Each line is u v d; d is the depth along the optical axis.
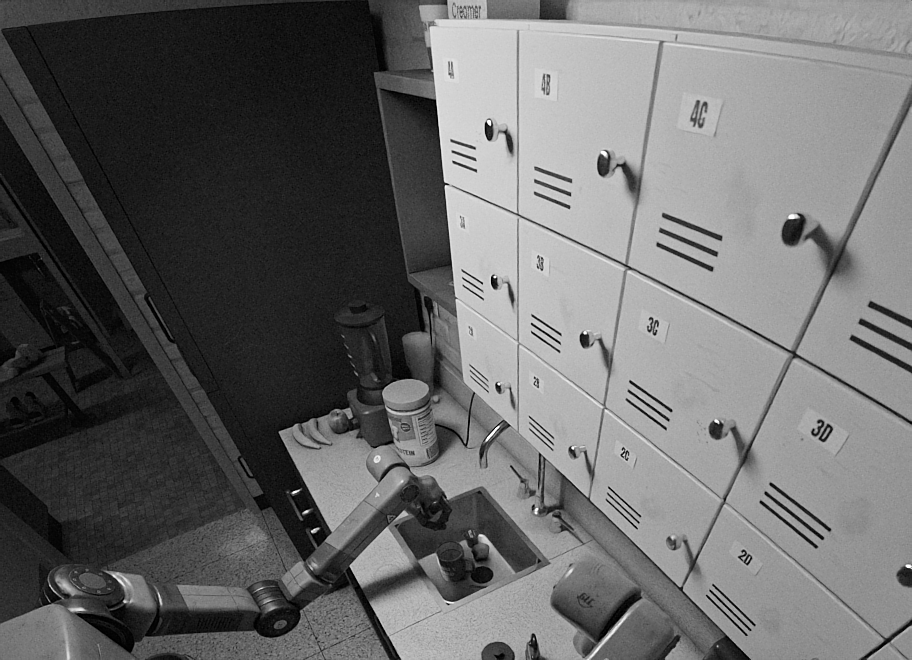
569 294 0.550
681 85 0.322
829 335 0.331
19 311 3.328
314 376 1.444
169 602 0.781
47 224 2.746
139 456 2.870
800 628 0.497
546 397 0.709
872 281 0.290
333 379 1.485
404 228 0.893
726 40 0.291
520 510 1.286
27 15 1.010
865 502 0.371
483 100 0.499
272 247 1.127
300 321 1.299
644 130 0.365
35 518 2.296
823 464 0.387
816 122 0.268
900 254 0.269
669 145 0.355
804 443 0.393
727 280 0.376
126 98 0.803
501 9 0.543
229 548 2.425
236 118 0.909
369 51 0.933
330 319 1.340
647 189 0.393
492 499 1.306
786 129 0.284
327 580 1.001
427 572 1.371
